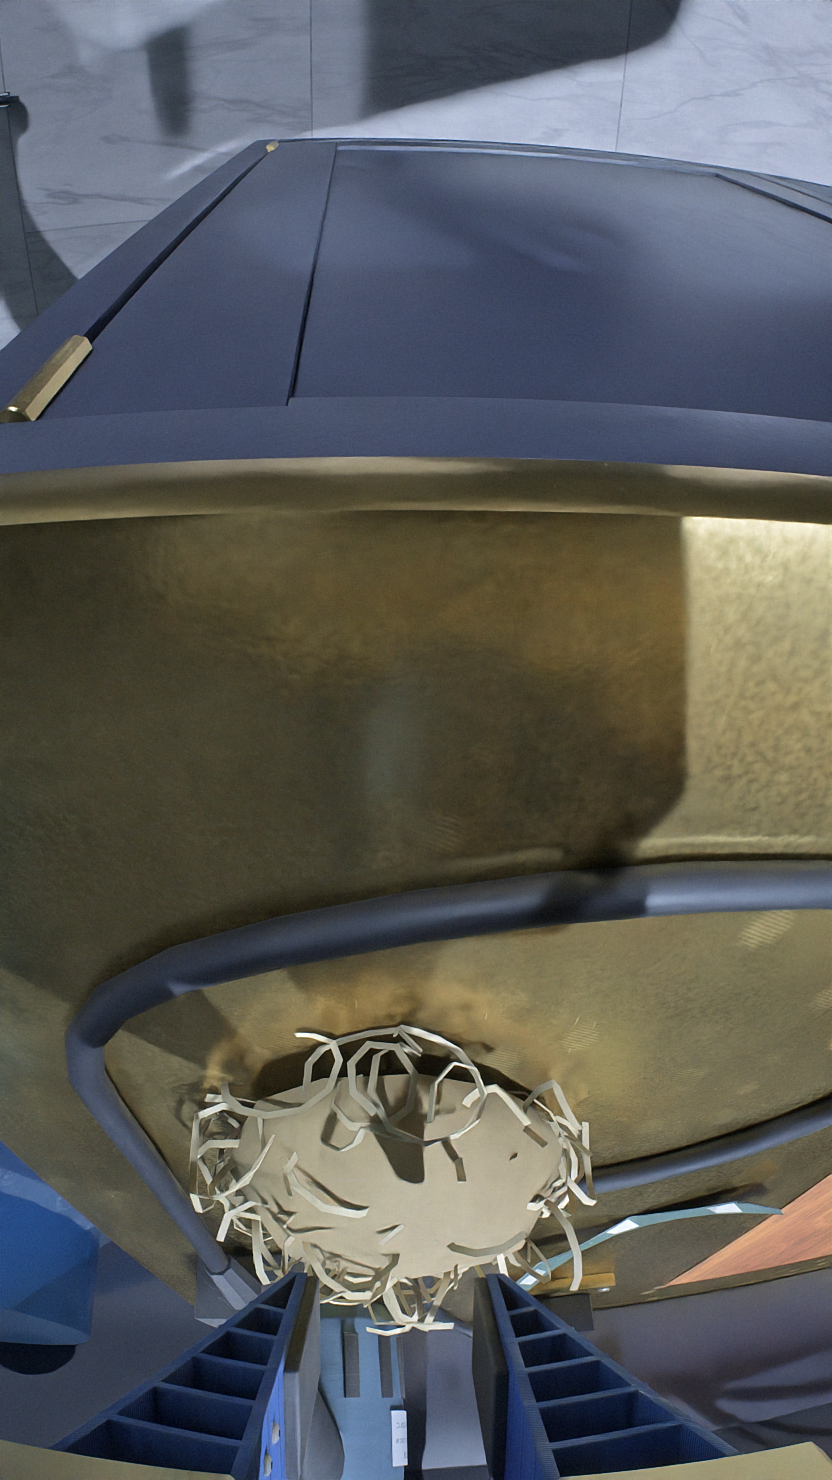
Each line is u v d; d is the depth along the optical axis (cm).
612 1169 23.2
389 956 13.9
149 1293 50.6
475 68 71.6
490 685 9.8
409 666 9.6
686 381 19.4
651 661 9.7
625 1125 20.9
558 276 27.2
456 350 20.2
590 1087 18.7
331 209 37.4
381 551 8.5
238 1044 16.1
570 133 76.5
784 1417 43.7
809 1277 49.5
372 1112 14.3
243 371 17.7
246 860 11.9
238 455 9.4
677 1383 44.9
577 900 11.9
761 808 11.7
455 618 9.1
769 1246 38.4
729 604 9.1
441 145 65.7
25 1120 19.3
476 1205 15.4
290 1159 15.2
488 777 10.9
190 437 9.8
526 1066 17.5
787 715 10.4
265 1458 7.4
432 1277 32.3
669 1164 22.6
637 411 16.6
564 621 9.2
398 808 11.2
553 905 11.9
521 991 15.0
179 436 9.9
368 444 9.7
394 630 9.2
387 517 8.2
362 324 21.8
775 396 19.2
